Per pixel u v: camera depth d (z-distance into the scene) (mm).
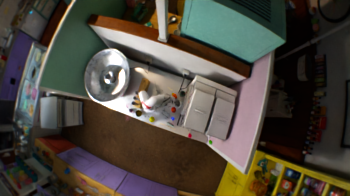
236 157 1009
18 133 1450
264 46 887
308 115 1431
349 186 437
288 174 1263
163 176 2514
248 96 1136
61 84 1058
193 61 1328
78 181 1571
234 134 1178
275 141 2078
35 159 1529
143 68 1840
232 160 1051
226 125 1247
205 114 1239
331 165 900
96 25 1116
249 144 902
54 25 2534
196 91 1248
